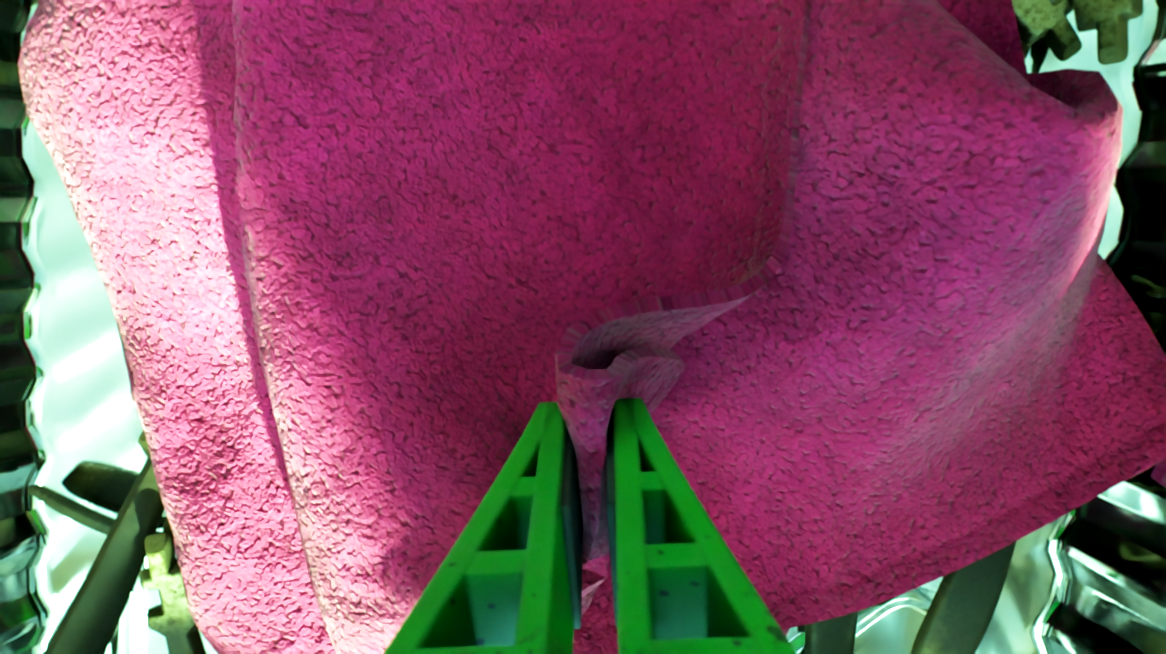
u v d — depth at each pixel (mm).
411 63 125
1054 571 161
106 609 150
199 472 144
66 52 128
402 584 123
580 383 100
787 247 122
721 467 138
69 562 170
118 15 126
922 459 135
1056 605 162
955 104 103
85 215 139
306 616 145
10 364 159
